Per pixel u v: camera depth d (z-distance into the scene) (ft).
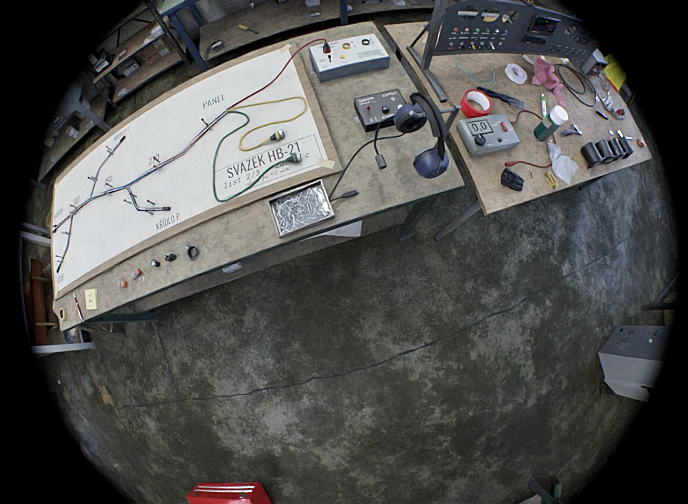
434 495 4.821
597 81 3.219
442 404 5.136
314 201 2.782
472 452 4.953
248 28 5.734
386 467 4.974
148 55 5.600
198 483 4.845
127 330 5.424
